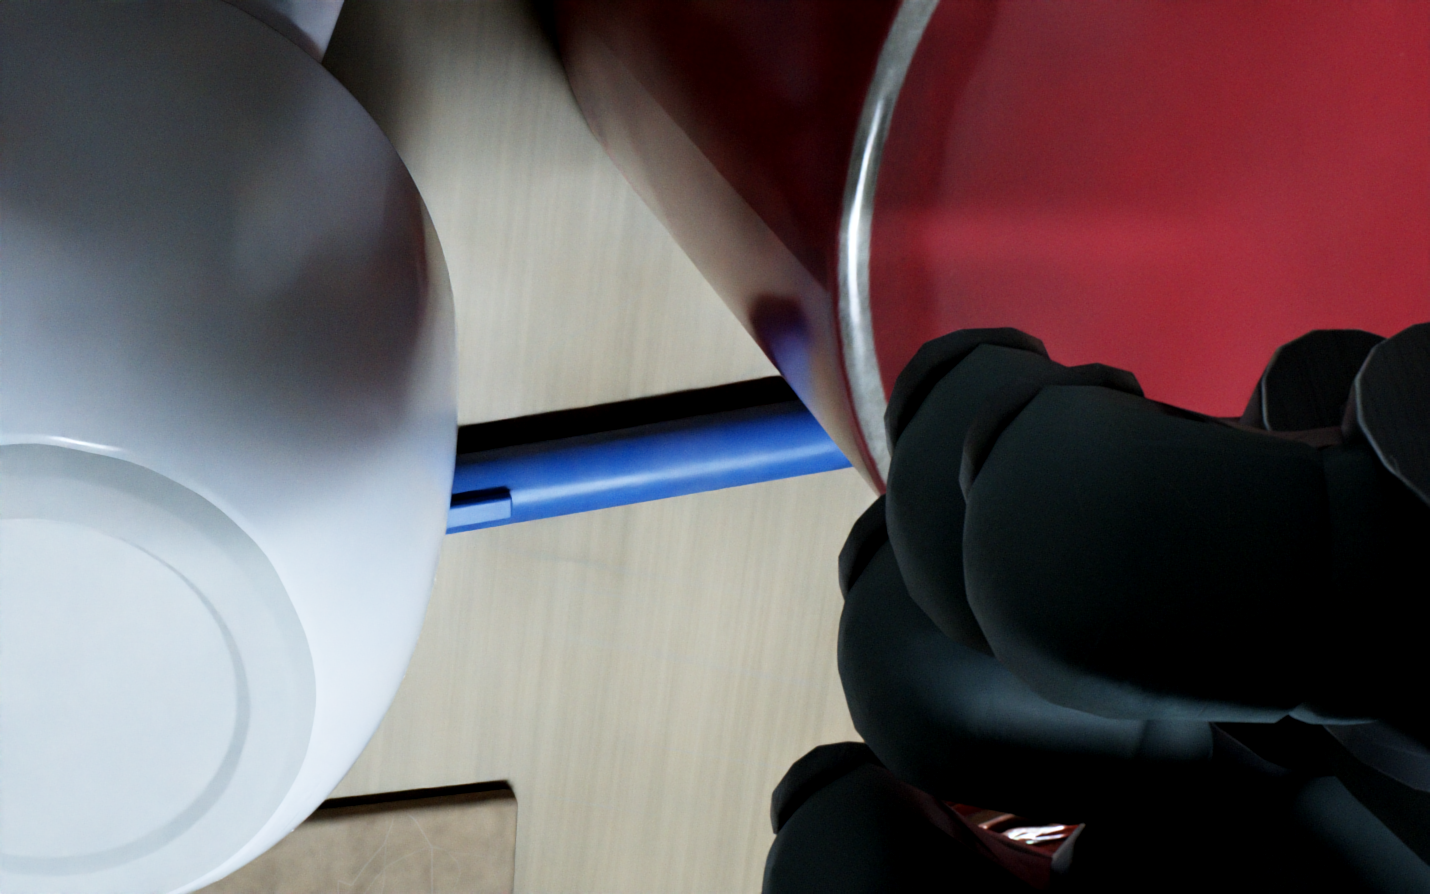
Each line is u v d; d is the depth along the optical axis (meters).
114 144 0.245
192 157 0.248
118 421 0.237
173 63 0.254
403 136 0.310
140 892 0.272
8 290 0.237
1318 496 0.114
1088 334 0.229
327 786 0.272
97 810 0.266
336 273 0.253
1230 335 0.232
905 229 0.220
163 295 0.240
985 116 0.218
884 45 0.212
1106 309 0.228
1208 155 0.224
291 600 0.249
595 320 0.325
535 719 0.345
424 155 0.312
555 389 0.327
